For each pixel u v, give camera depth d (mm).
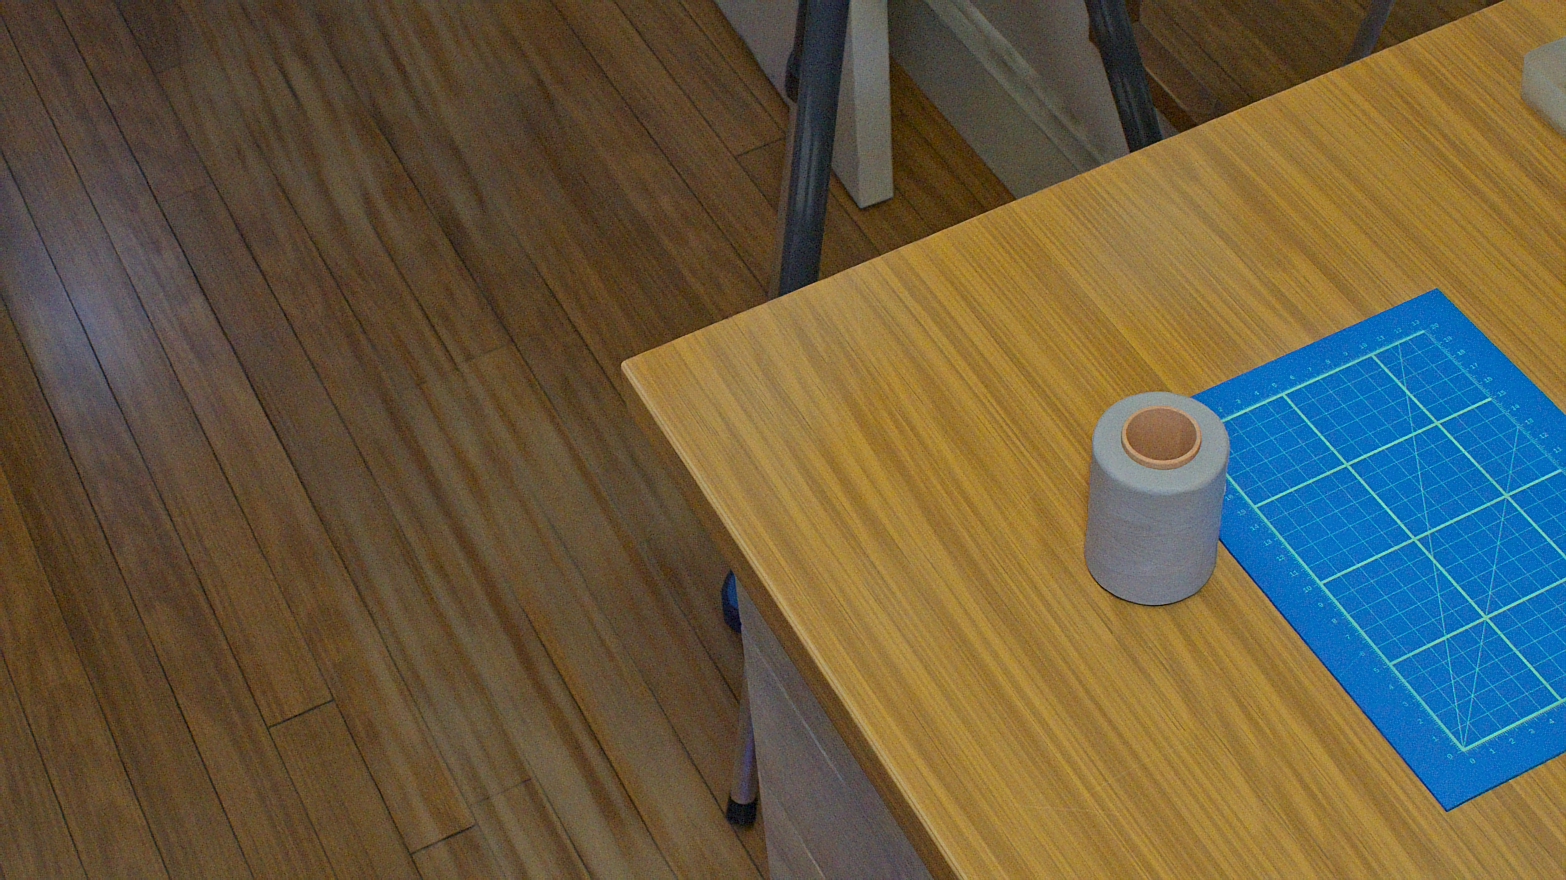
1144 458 1018
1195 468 1017
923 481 1128
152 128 2463
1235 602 1071
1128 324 1183
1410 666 1040
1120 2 1556
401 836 1900
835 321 1197
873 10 2132
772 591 1093
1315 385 1147
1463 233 1208
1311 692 1038
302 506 2125
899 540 1106
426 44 2521
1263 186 1239
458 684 1990
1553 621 1051
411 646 2019
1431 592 1065
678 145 2396
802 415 1159
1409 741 1016
